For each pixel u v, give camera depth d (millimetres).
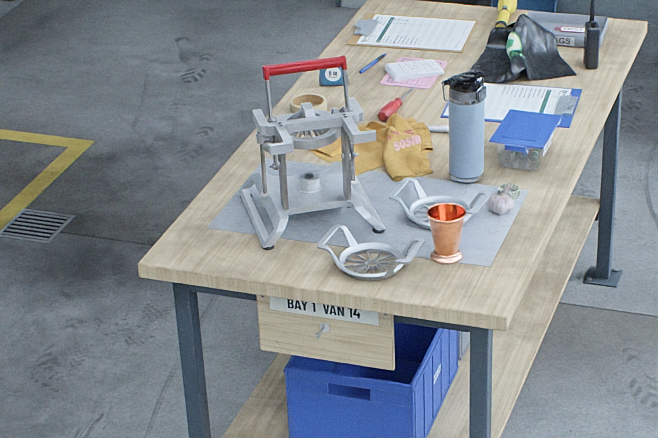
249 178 3688
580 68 4253
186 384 3661
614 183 4709
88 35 6626
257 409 3930
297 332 3470
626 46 4367
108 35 6620
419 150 3843
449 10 4618
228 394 4439
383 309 3321
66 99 6102
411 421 3662
